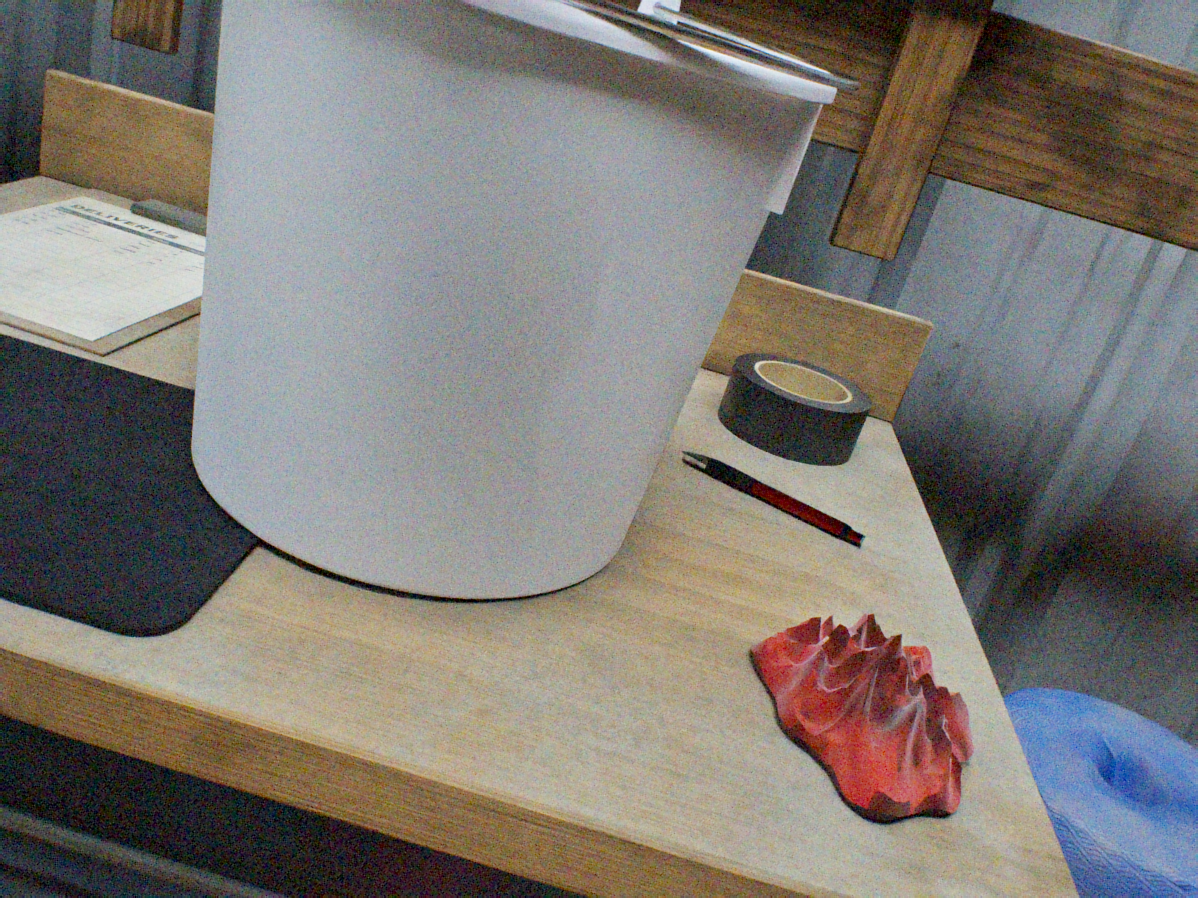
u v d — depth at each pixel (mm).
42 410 584
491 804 414
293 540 510
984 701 567
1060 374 1166
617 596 567
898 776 459
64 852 505
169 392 643
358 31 406
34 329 679
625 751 454
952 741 500
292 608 486
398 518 493
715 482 741
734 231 485
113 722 425
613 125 414
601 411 492
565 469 501
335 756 416
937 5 853
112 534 495
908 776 467
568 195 424
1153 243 1104
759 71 424
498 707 459
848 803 461
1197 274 1119
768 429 815
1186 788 864
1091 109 879
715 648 546
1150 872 760
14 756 487
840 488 791
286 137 440
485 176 417
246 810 479
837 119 909
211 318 516
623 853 414
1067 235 1109
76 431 573
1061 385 1167
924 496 1236
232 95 465
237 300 488
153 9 938
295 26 421
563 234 433
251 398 496
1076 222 1103
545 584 542
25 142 1231
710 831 423
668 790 439
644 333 479
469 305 443
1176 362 1140
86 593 452
